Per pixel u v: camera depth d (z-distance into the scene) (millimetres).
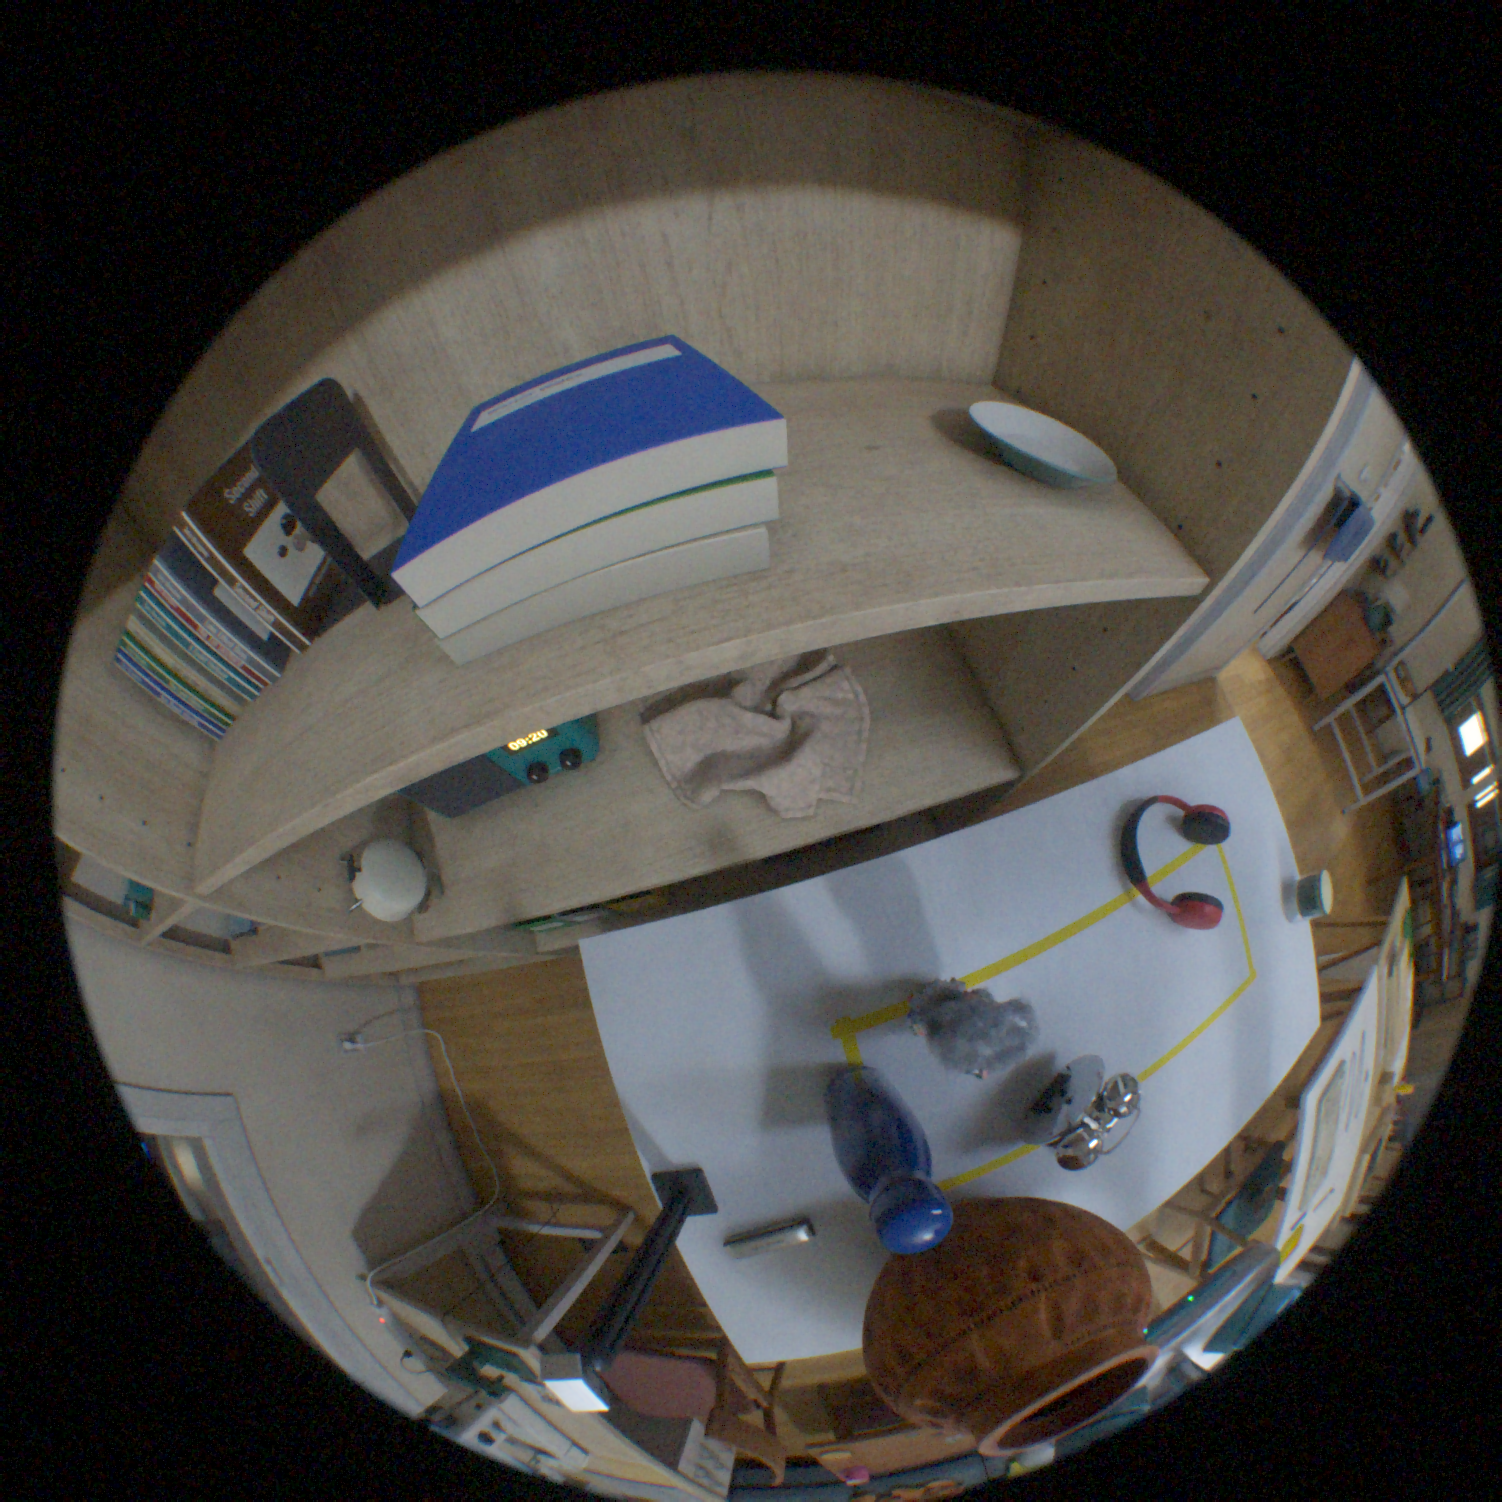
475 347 150
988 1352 90
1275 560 609
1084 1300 97
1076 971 408
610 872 490
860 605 163
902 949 434
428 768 162
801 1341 245
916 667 568
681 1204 304
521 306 136
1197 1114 306
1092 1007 391
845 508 187
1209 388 91
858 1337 243
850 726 536
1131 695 1433
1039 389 231
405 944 444
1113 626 293
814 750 482
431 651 172
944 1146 352
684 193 83
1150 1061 353
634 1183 949
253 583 123
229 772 166
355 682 173
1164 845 448
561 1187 928
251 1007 445
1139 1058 357
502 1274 661
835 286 182
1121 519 193
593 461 110
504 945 690
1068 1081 326
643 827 508
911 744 529
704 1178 346
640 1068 399
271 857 252
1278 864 414
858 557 173
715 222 114
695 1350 433
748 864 845
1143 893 412
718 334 213
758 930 448
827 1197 339
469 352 151
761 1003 422
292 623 172
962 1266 178
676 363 151
